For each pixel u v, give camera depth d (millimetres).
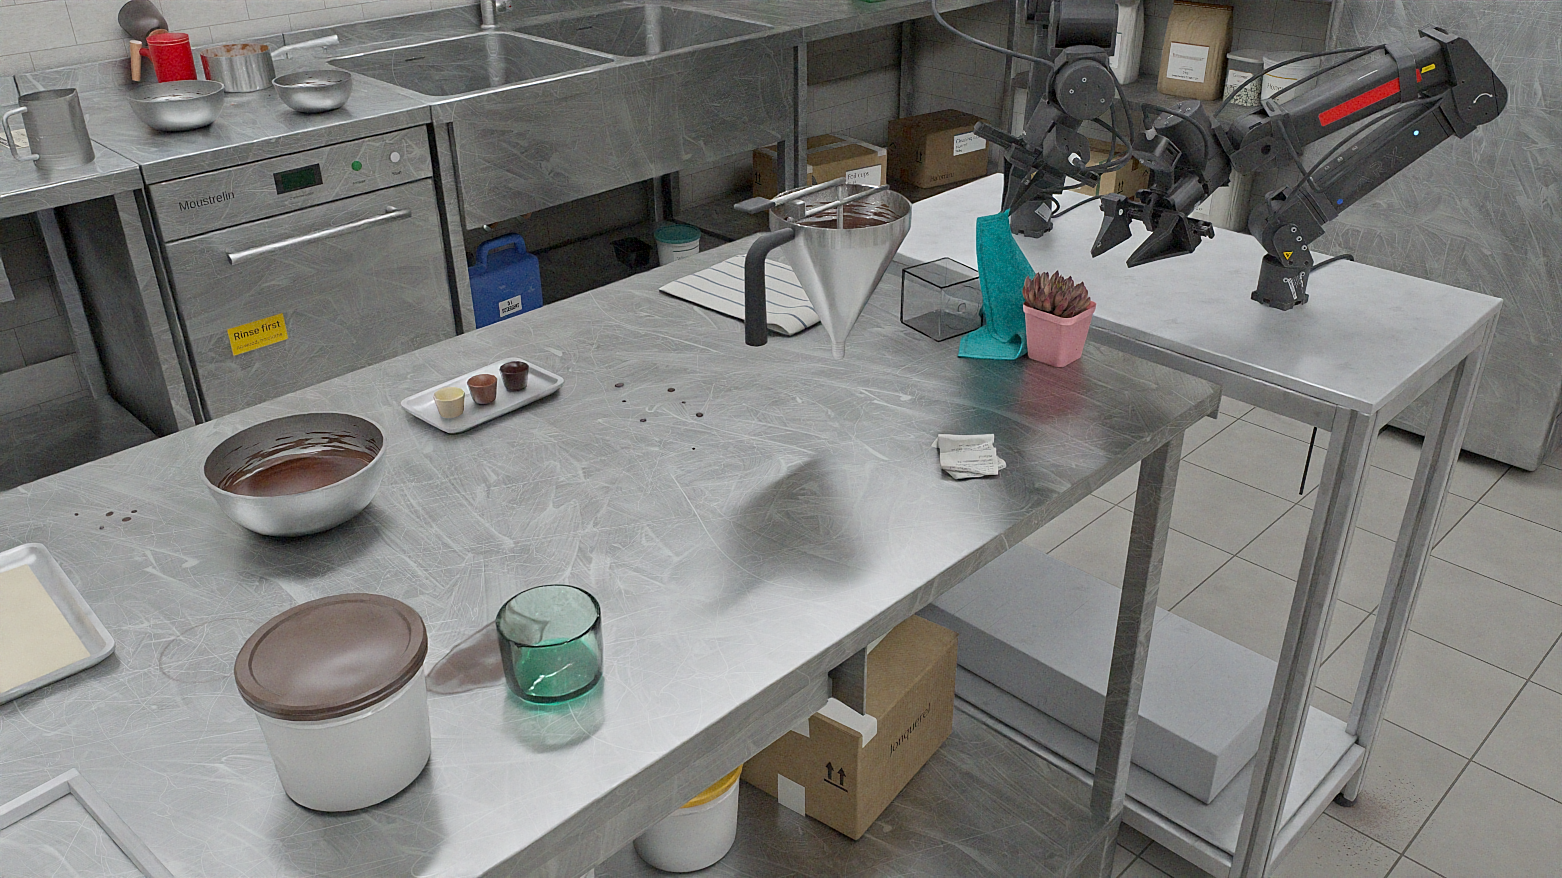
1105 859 1858
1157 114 3756
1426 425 3113
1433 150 2878
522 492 1288
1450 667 2412
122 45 2878
